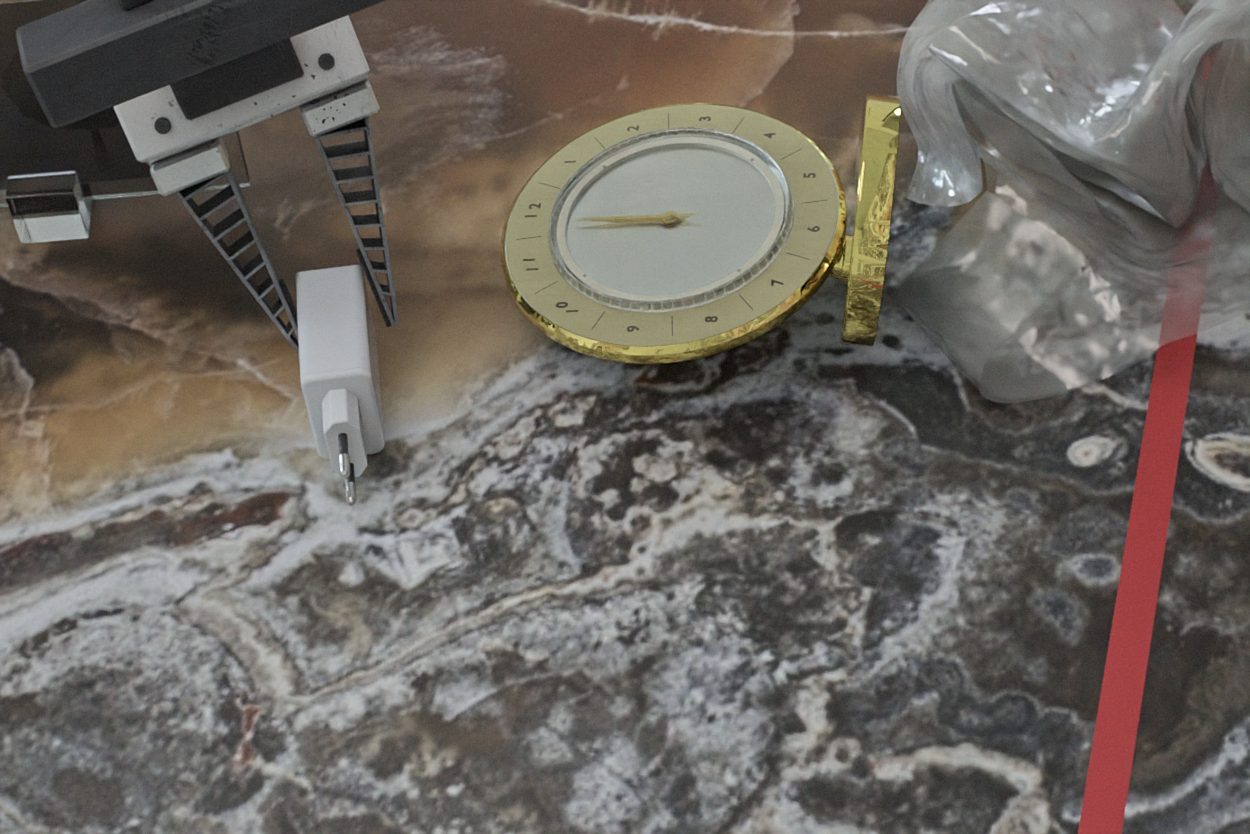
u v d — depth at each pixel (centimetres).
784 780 83.0
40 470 93.2
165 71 79.7
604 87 105.3
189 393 95.3
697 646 86.7
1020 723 84.0
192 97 85.3
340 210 101.3
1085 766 82.8
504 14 108.6
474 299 97.8
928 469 91.2
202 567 89.9
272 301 98.2
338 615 88.2
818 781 82.9
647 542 89.7
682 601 87.9
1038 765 82.9
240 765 84.4
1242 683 84.6
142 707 86.1
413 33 108.1
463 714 85.3
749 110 97.5
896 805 82.2
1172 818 81.4
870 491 90.7
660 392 94.2
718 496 90.9
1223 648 85.6
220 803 83.4
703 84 105.1
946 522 89.6
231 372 95.9
